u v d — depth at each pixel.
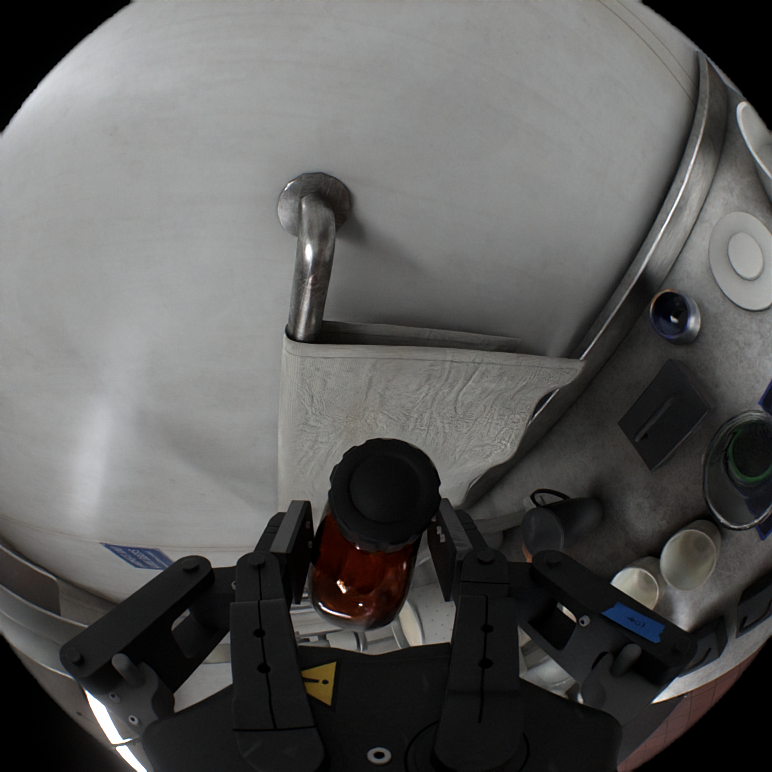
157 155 0.150
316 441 0.316
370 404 0.304
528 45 0.136
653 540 0.329
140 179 0.157
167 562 0.761
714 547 0.191
